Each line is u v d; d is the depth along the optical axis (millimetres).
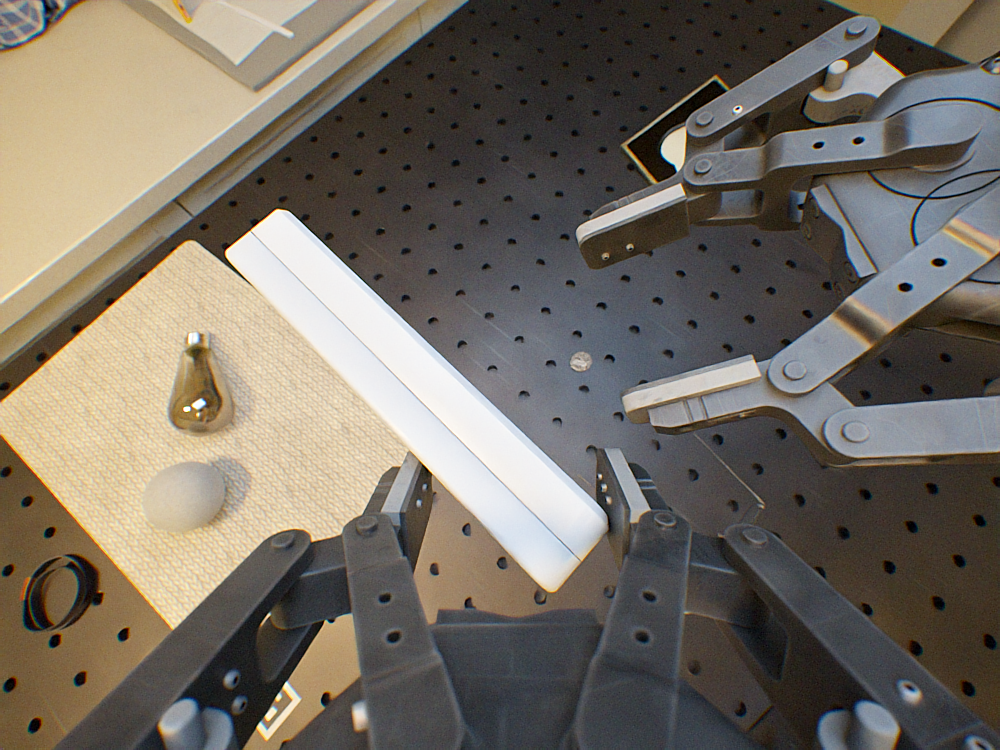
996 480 491
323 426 527
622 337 556
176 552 485
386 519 114
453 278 592
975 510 475
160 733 69
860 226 122
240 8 728
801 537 472
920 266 108
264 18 725
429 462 135
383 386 143
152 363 562
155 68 714
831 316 117
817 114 149
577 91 697
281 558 102
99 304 597
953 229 107
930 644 436
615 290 578
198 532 492
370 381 144
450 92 710
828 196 129
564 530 128
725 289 573
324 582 106
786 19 735
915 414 104
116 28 750
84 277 663
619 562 124
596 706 61
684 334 554
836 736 70
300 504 498
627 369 541
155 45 733
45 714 442
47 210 625
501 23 755
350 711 70
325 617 108
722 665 436
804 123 157
